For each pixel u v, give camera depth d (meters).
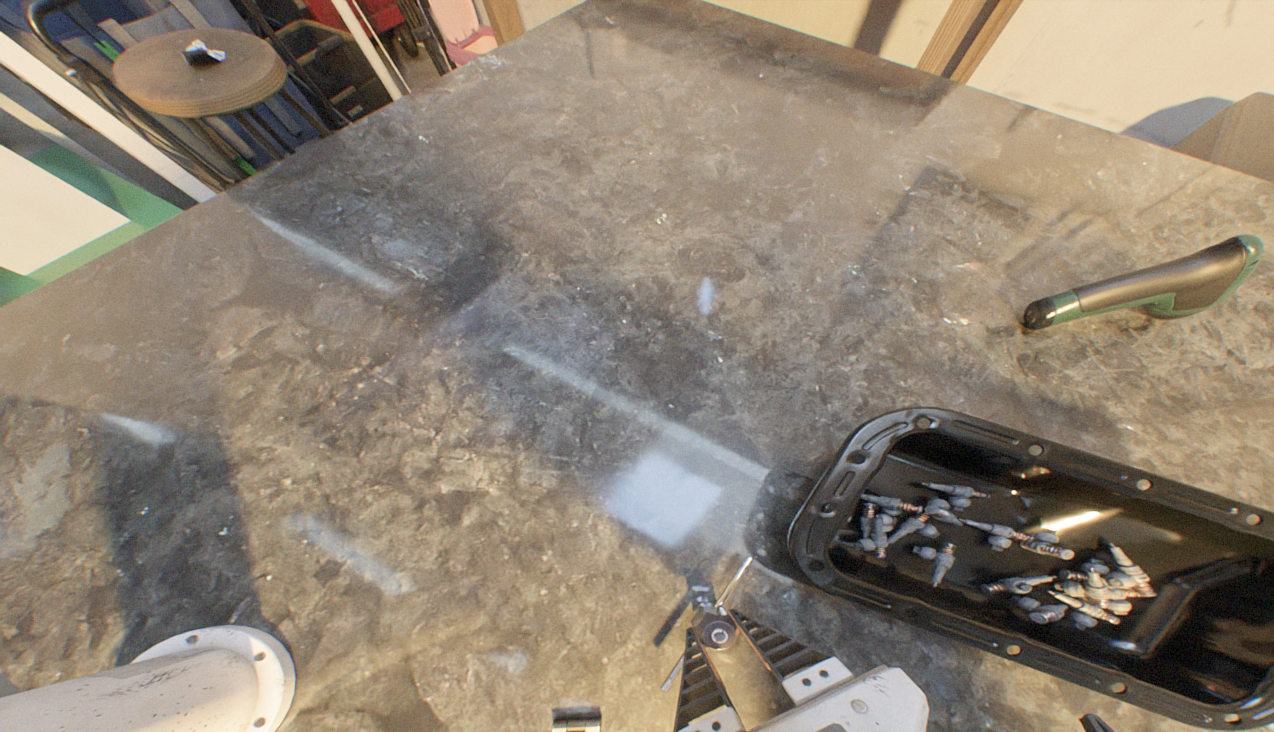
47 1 0.699
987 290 0.366
